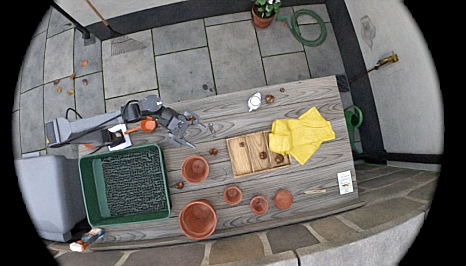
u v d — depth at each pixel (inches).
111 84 73.89
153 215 36.05
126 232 37.41
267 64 74.37
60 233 36.84
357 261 23.75
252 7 67.70
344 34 69.63
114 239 37.27
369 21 55.33
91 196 36.16
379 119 60.60
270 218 37.65
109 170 37.98
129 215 37.34
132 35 75.42
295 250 27.11
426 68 38.86
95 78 74.11
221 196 37.98
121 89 73.72
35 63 74.91
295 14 76.04
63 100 73.48
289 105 39.31
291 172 38.61
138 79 74.00
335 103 39.34
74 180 43.75
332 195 37.94
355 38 64.13
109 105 73.26
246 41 75.08
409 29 40.90
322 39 74.55
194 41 75.10
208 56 74.63
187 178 34.62
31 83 74.19
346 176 38.12
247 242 32.22
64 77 74.39
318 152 38.60
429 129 41.40
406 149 50.67
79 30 71.21
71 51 75.10
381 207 32.73
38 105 73.38
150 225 37.54
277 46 74.92
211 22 75.71
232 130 38.95
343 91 73.51
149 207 37.45
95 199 37.01
